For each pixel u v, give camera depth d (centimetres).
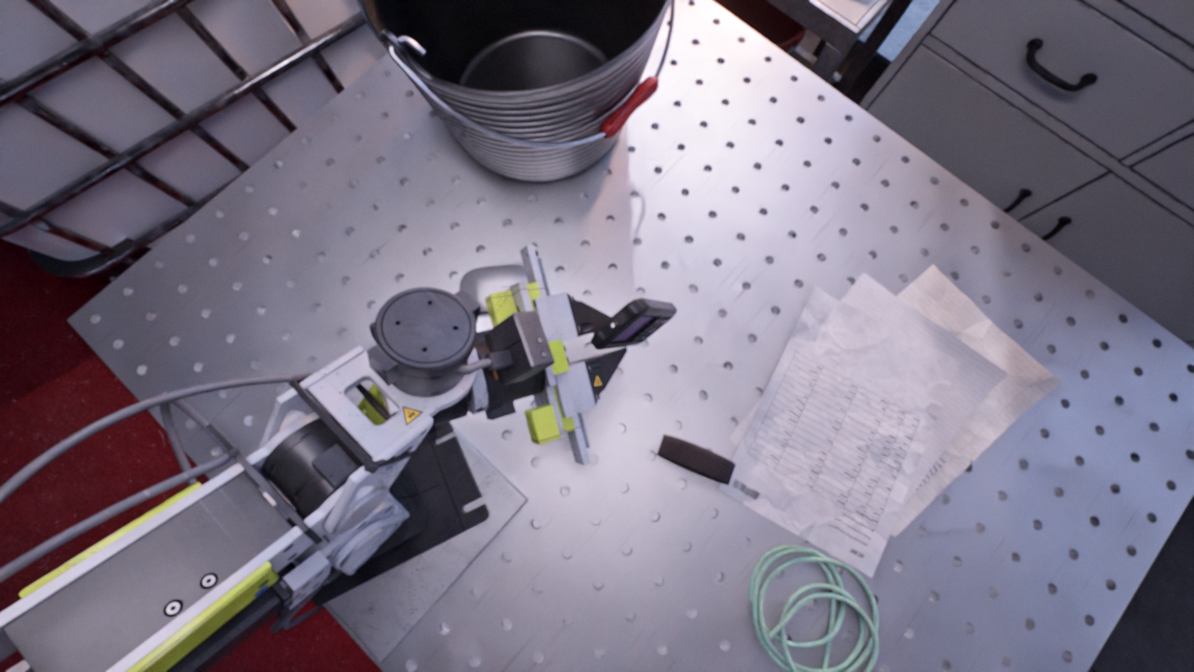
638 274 66.0
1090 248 99.8
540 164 62.1
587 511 59.1
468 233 67.0
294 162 69.1
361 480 29.9
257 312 64.2
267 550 29.5
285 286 65.0
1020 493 60.2
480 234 67.0
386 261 66.0
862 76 175.7
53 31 85.0
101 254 122.3
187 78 104.0
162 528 28.5
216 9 97.6
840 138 70.9
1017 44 82.6
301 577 36.6
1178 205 84.0
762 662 55.7
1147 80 74.8
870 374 63.0
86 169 105.4
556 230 67.3
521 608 56.7
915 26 155.9
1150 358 64.1
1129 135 81.4
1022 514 59.6
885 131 71.3
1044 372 62.4
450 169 69.1
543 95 46.5
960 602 57.3
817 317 64.6
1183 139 77.2
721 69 73.3
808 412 61.8
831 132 71.1
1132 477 60.7
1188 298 94.1
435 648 55.7
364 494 32.6
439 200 68.1
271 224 67.0
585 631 56.2
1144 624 136.6
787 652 54.9
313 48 112.5
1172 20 68.3
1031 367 63.0
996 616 57.0
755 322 64.6
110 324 63.6
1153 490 60.4
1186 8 66.6
